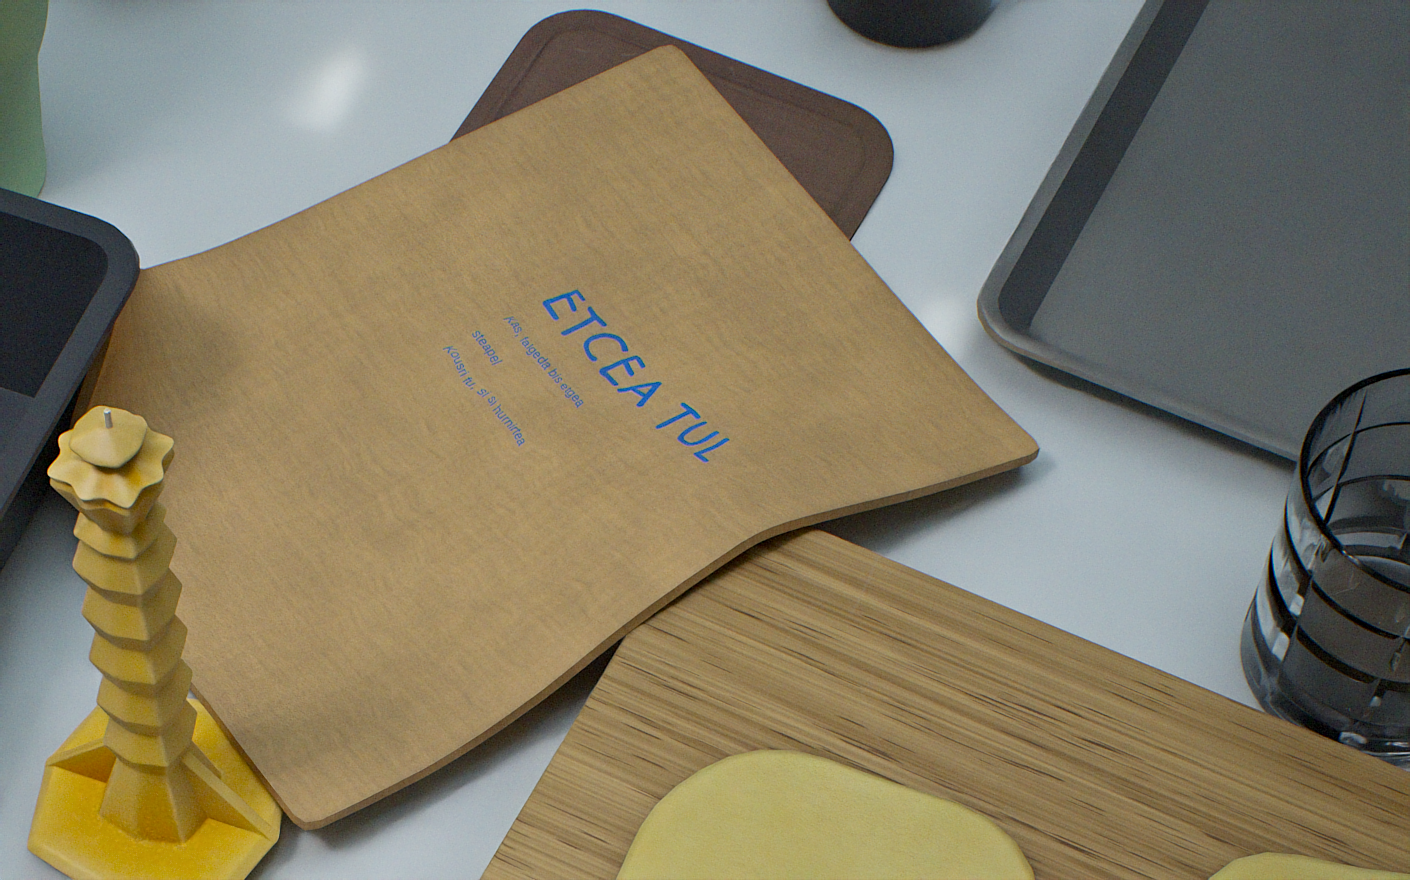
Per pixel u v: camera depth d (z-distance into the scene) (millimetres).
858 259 1047
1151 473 1011
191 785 917
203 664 956
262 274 1043
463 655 958
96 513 791
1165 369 1031
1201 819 912
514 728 964
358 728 944
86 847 925
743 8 1113
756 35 1106
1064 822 912
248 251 1047
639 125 1077
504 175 1066
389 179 1065
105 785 935
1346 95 1090
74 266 976
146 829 923
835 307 1036
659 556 955
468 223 1055
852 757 923
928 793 911
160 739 888
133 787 912
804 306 1036
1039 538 998
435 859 941
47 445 972
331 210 1058
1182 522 1001
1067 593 988
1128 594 988
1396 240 1058
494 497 993
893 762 922
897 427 1000
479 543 983
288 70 1099
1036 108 1089
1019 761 922
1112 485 1009
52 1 1115
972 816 904
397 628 968
